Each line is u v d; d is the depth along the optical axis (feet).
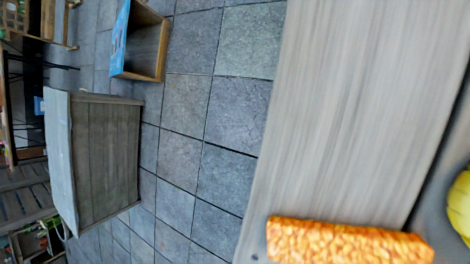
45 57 8.908
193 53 3.464
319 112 0.384
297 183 0.424
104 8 5.083
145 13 3.268
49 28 5.374
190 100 3.618
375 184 0.339
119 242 6.183
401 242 0.290
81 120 2.977
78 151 3.036
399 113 0.307
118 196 4.156
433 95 0.276
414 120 0.295
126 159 4.190
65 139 2.843
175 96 3.815
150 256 5.159
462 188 0.247
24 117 9.151
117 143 3.847
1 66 4.184
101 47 5.331
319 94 0.380
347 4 0.328
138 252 5.520
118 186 4.103
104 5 5.072
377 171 0.335
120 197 4.223
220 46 3.150
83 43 6.047
